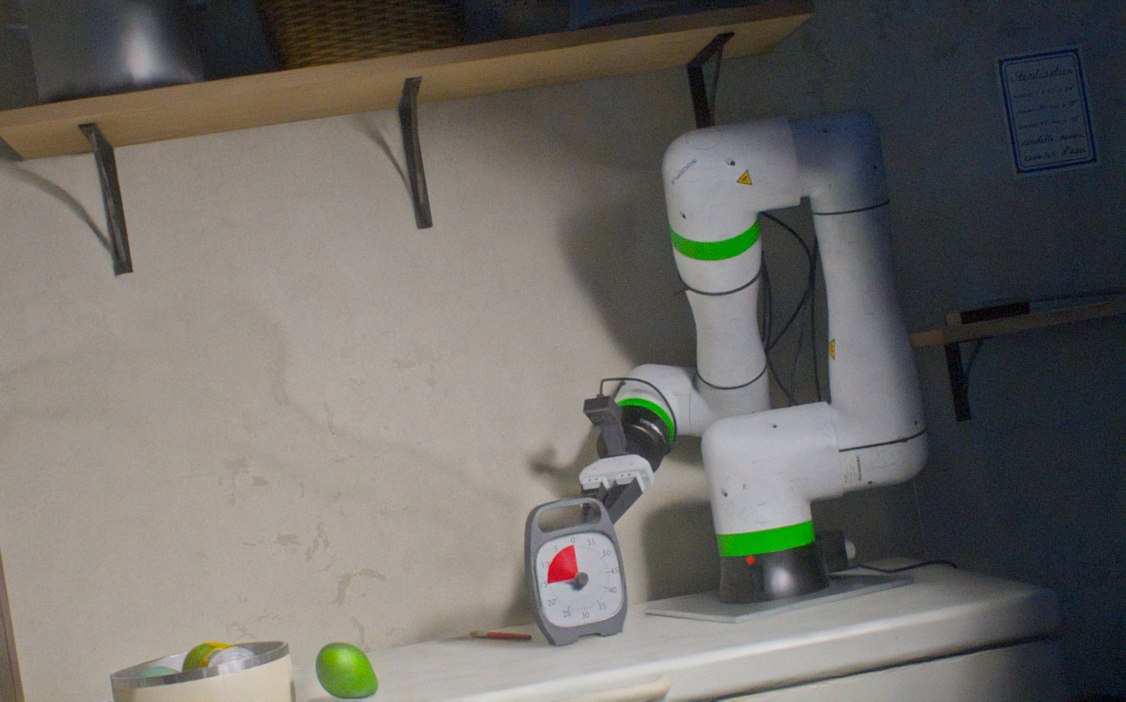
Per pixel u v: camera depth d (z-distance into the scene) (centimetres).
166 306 285.5
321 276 288.6
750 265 259.3
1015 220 302.9
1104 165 305.1
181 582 284.4
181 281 285.9
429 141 291.4
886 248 253.0
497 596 290.3
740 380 272.5
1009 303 282.7
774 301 297.4
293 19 264.5
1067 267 303.7
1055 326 303.1
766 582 255.5
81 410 283.4
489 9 273.8
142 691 225.1
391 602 288.2
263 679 227.9
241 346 286.7
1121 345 304.4
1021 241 302.9
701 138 250.1
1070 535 302.2
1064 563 301.9
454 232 291.4
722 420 261.4
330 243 289.0
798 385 297.5
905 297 300.2
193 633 284.3
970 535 300.1
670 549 294.0
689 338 295.5
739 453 256.8
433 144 291.5
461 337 291.0
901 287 300.1
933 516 299.5
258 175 288.0
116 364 284.3
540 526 291.5
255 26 288.7
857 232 250.8
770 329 274.6
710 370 272.8
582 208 294.1
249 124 284.1
